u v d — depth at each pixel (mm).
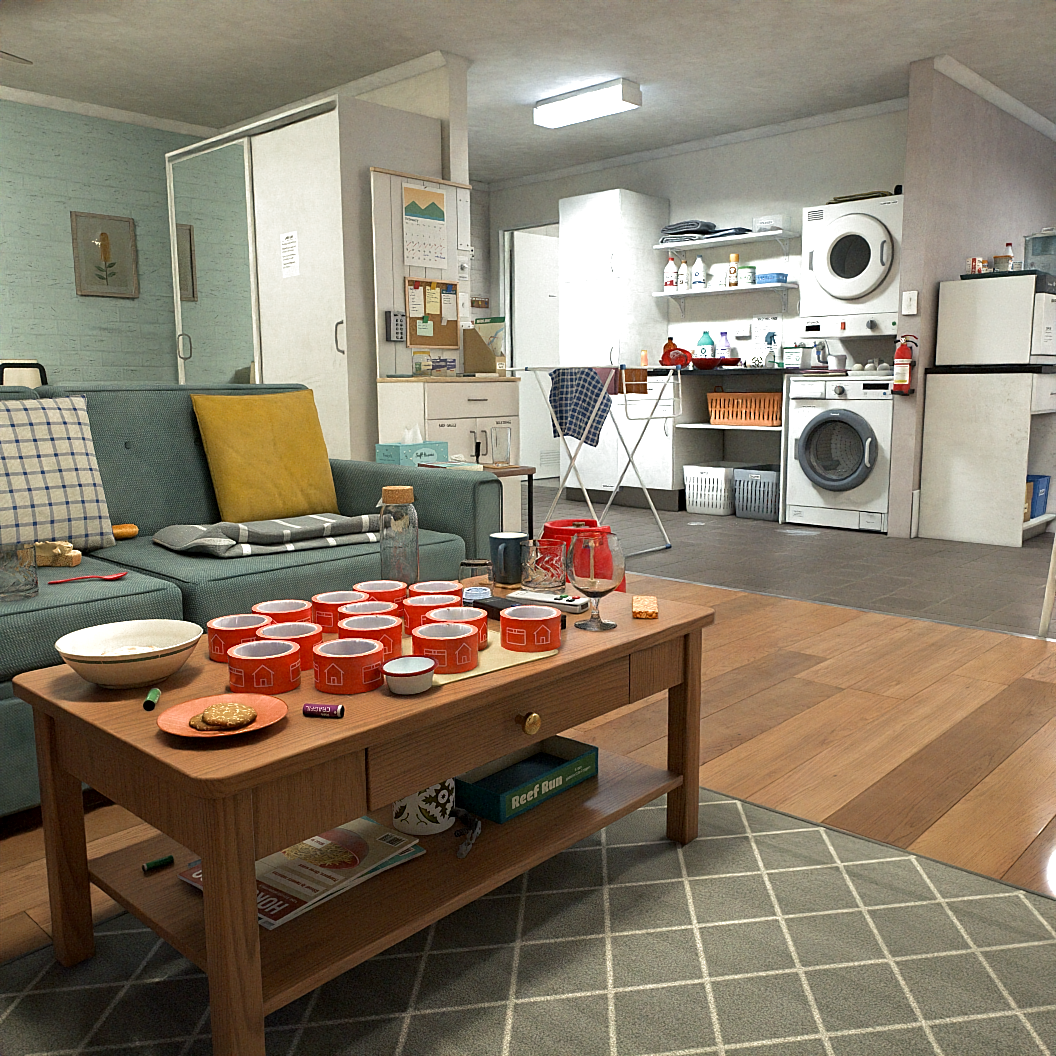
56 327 5420
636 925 1488
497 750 1352
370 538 2428
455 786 1596
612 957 1406
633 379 4673
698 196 6423
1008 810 1884
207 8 4036
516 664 1379
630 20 4213
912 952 1411
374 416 4552
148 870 1402
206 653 1458
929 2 4040
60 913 1378
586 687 1490
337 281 4451
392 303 4468
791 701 2532
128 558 2272
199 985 1348
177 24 4213
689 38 4441
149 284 5783
